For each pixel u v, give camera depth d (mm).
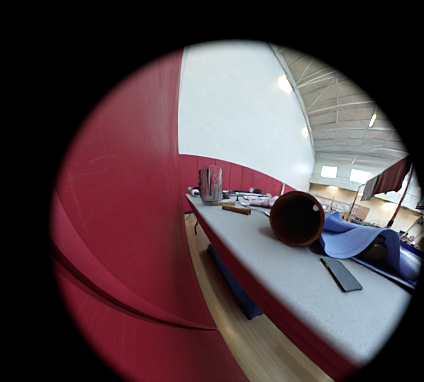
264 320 402
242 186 3331
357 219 3962
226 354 134
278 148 3609
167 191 243
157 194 136
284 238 78
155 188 125
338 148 5255
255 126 2304
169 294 84
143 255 61
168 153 249
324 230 112
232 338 302
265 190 4335
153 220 106
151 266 70
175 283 124
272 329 342
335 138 4251
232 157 2545
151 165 98
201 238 1309
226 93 1113
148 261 67
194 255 949
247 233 87
